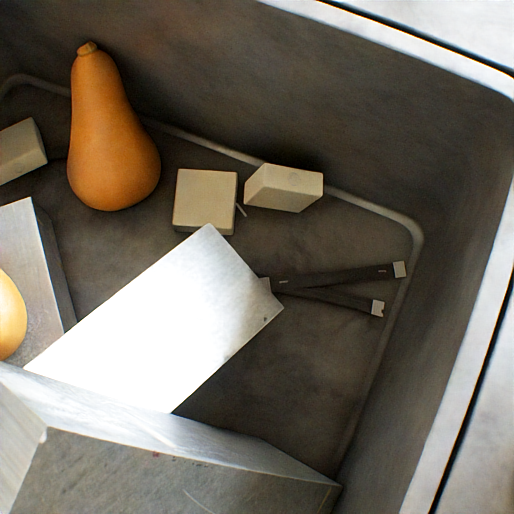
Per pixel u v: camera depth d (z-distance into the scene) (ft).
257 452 1.292
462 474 0.850
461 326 0.939
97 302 1.592
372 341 1.577
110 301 1.299
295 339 1.576
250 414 1.533
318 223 1.645
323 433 1.524
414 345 1.233
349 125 1.317
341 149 1.438
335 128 1.354
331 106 1.272
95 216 1.644
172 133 1.698
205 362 1.330
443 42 1.011
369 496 1.062
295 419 1.531
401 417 1.086
